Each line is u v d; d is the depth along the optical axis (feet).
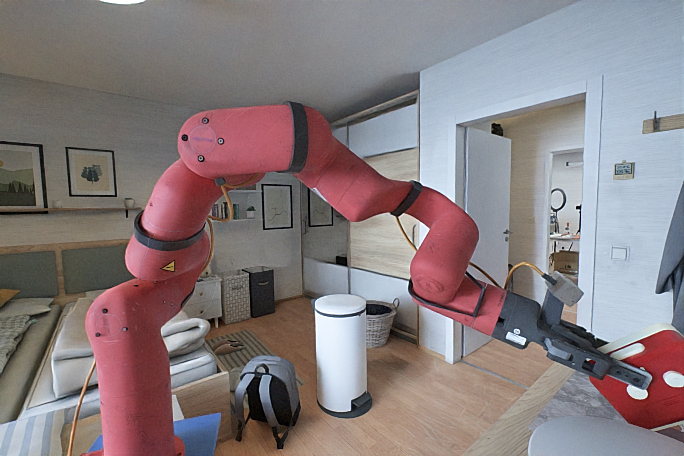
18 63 7.711
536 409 2.136
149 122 10.390
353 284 11.675
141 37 6.638
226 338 10.015
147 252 1.423
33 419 3.724
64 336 4.937
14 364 5.385
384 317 8.798
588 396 2.266
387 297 10.285
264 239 13.259
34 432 3.496
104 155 9.635
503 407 6.422
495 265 9.493
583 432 0.957
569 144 11.549
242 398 5.319
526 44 6.400
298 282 14.460
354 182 1.365
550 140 12.027
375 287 10.720
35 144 8.634
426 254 1.365
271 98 10.435
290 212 13.953
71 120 9.142
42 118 8.750
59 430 3.665
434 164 8.331
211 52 7.317
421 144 8.628
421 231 8.803
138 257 1.424
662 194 4.973
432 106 8.274
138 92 9.723
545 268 12.379
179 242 1.449
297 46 7.106
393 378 7.570
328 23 6.237
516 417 2.059
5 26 6.171
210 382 5.376
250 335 10.235
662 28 4.866
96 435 3.852
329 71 8.435
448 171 7.950
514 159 13.111
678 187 4.830
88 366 4.595
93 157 9.468
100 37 6.613
